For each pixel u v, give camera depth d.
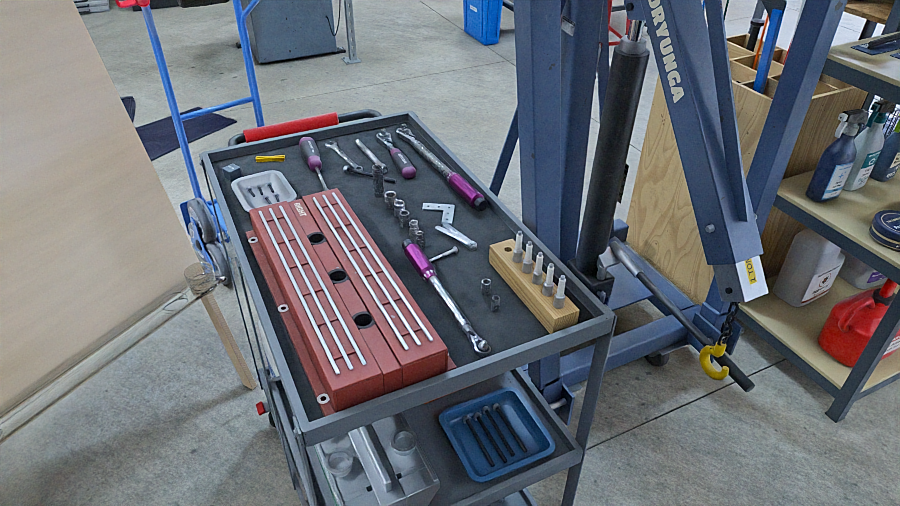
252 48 3.998
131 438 1.785
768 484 1.693
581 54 1.595
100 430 1.805
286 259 0.998
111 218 1.499
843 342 1.840
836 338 1.858
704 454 1.765
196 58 4.026
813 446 1.789
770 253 2.164
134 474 1.696
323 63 3.983
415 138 1.435
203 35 4.357
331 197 1.140
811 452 1.773
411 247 1.068
